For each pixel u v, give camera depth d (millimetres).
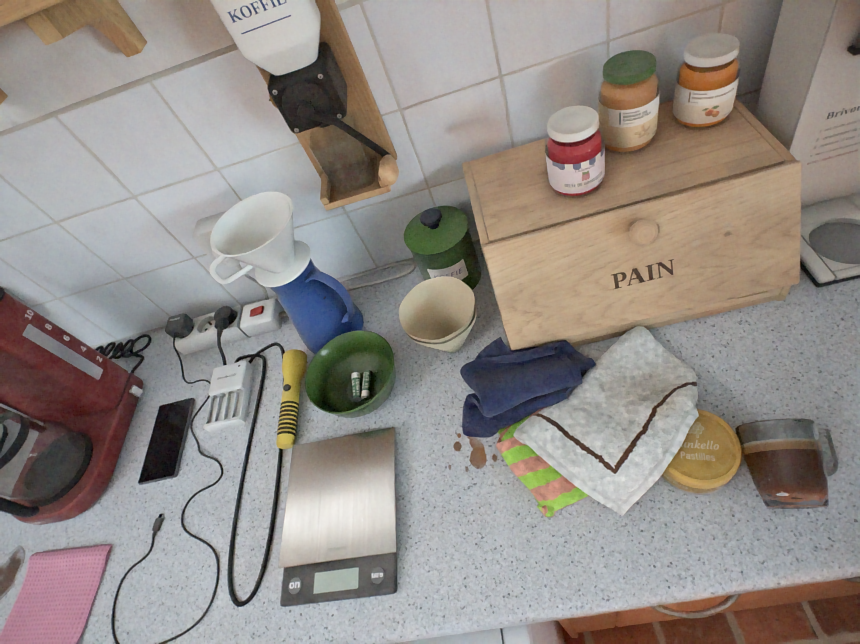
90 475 832
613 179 670
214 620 670
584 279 671
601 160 634
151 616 699
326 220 884
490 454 697
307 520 696
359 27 640
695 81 634
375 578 627
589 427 623
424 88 711
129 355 1033
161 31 631
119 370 928
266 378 901
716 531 567
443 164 814
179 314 968
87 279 943
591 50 690
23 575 800
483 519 648
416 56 675
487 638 612
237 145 754
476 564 619
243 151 763
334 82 605
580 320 699
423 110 737
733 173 617
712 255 648
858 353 637
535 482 623
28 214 817
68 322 1033
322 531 680
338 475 723
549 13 647
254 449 817
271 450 806
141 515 803
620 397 651
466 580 611
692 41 638
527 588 587
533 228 659
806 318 683
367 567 640
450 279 775
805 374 640
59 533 829
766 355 669
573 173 634
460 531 647
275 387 883
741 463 601
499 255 660
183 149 751
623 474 591
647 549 576
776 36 646
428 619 598
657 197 635
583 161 622
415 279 942
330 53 624
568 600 569
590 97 745
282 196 731
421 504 683
